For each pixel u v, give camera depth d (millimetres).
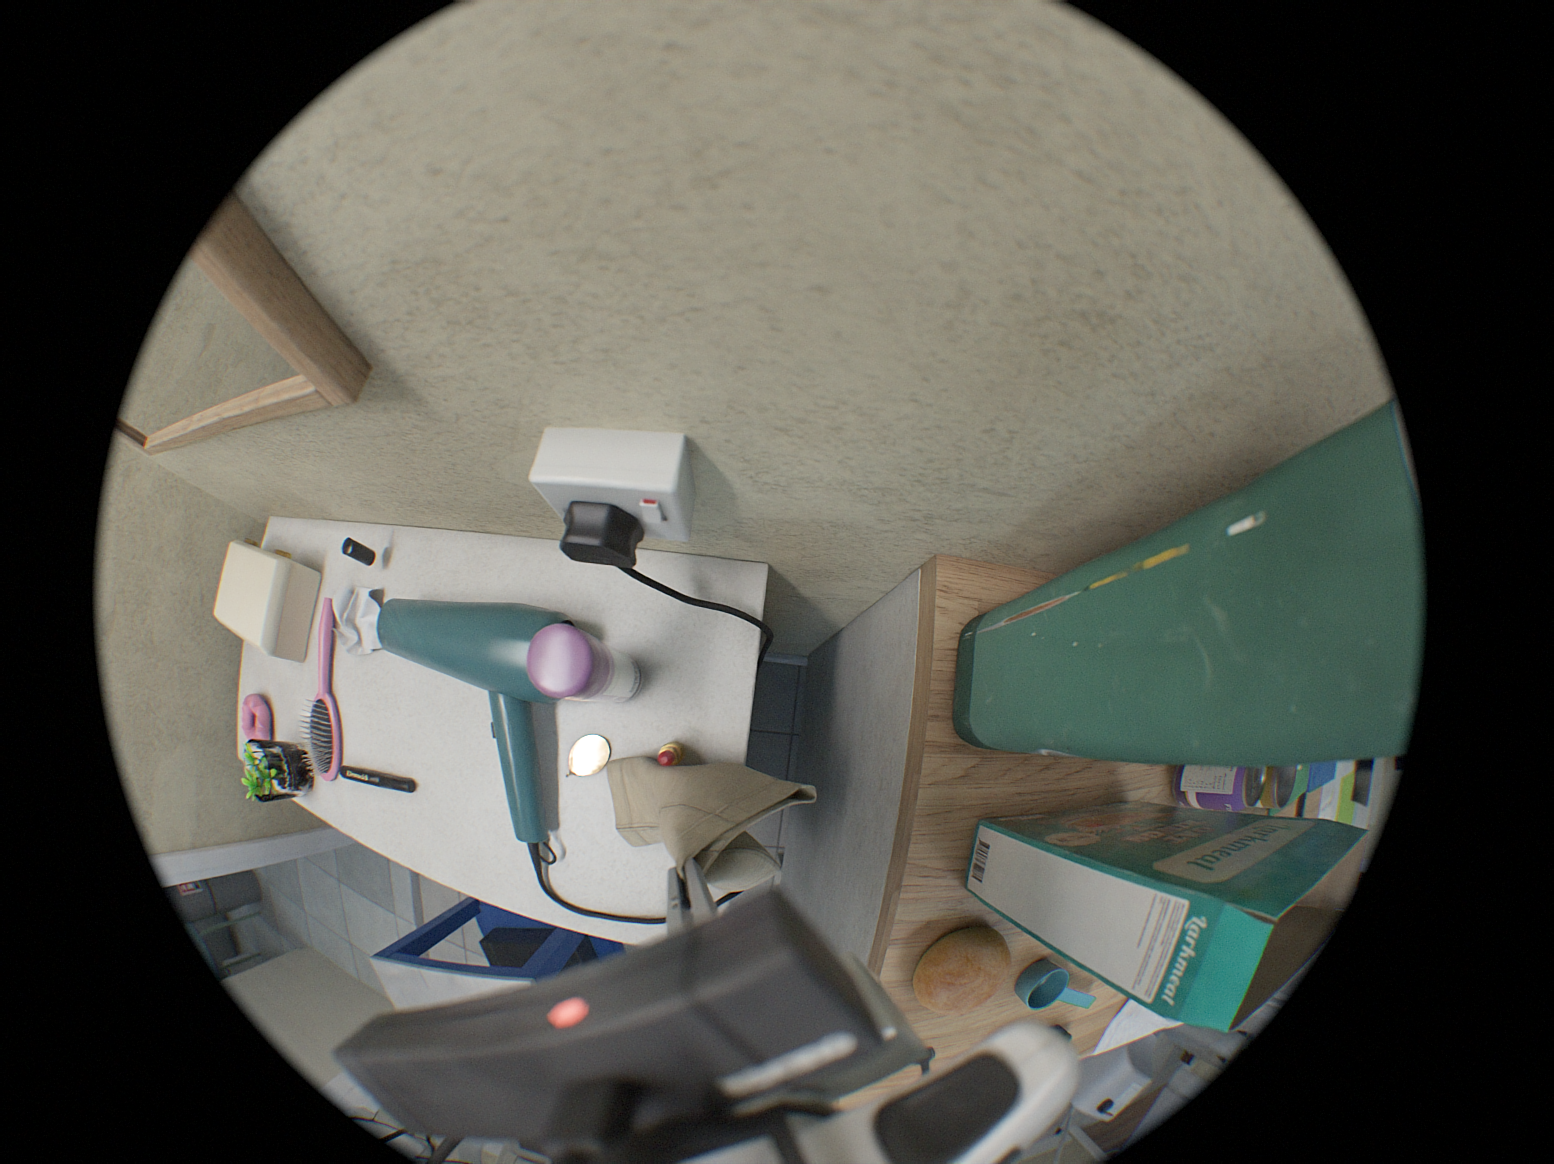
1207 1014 62
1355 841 63
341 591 427
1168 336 113
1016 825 303
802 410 226
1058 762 357
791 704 1253
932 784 351
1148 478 210
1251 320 80
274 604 359
